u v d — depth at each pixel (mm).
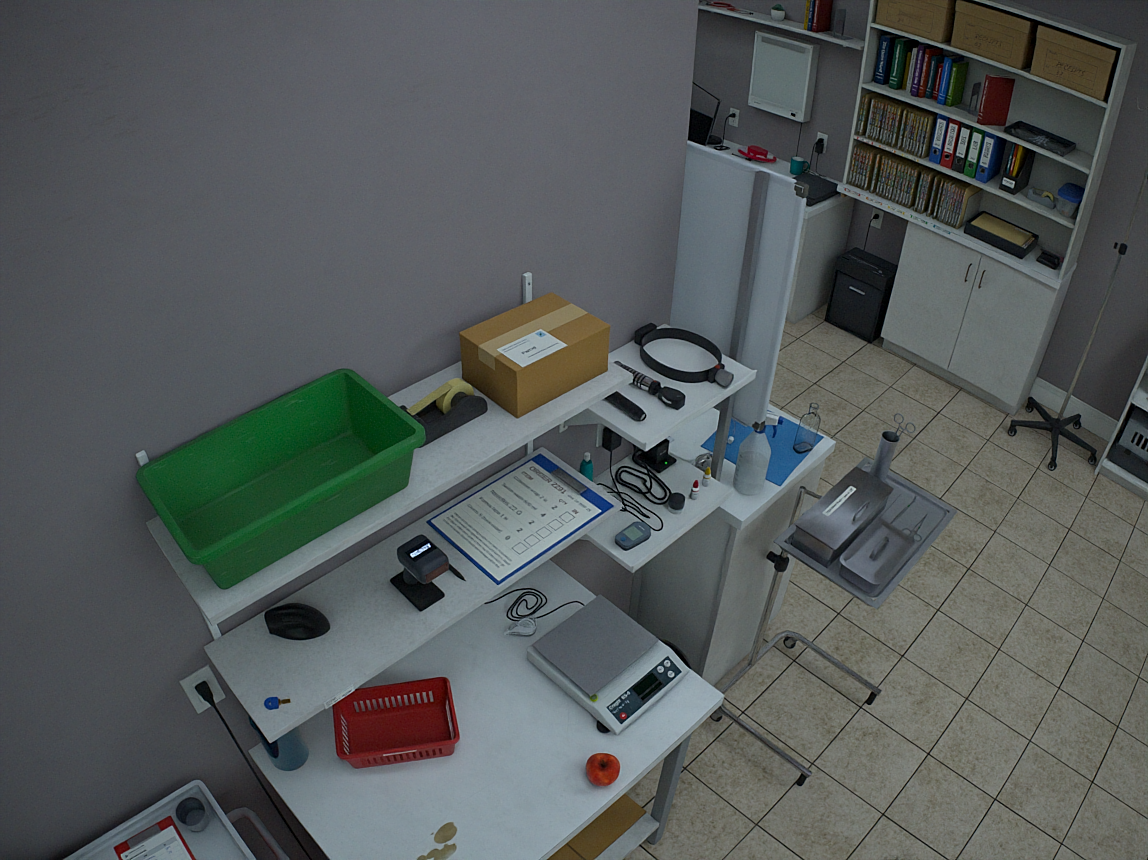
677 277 2022
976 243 3789
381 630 1458
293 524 1124
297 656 1399
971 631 2997
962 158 3707
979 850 2252
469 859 1478
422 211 1334
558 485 1772
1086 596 3109
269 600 1490
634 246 1791
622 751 1690
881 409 4132
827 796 2465
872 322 4552
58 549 1097
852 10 4036
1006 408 4141
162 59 893
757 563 2493
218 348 1172
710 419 2537
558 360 1423
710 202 1840
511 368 1367
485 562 1594
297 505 1088
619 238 1740
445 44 1197
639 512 2024
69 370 998
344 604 1501
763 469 2218
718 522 2289
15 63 753
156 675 1353
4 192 818
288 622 1411
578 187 1574
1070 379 4028
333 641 1431
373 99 1159
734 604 2526
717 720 2690
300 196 1153
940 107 3688
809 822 2392
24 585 1070
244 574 1106
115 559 1188
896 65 3792
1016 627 2999
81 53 808
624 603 2636
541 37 1323
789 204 1684
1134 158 3241
